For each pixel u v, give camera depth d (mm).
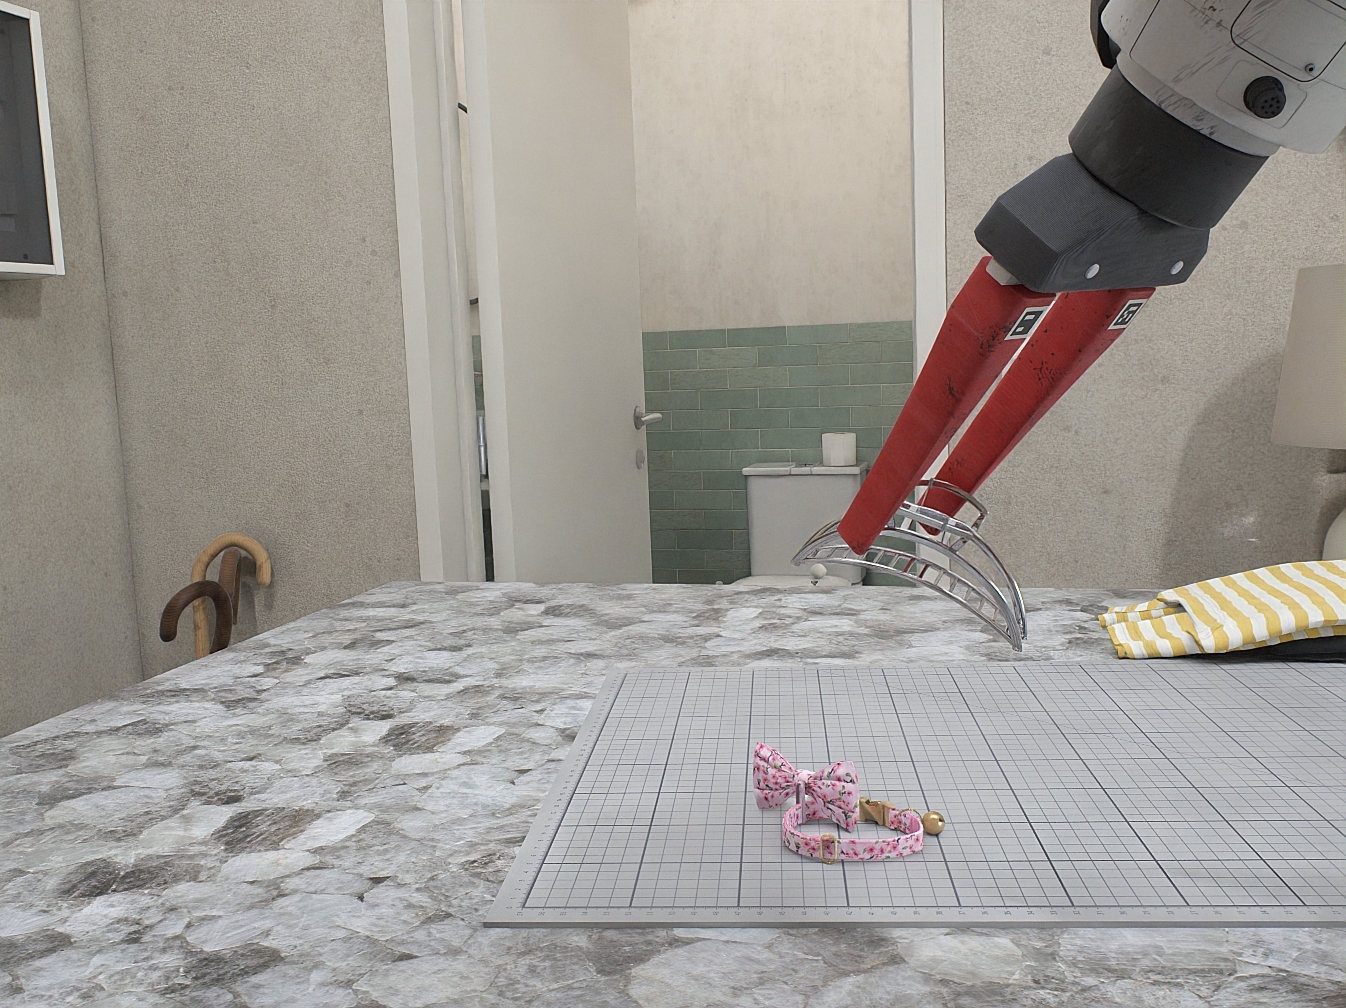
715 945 552
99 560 2099
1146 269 469
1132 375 1662
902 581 4148
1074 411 1689
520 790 756
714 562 4328
